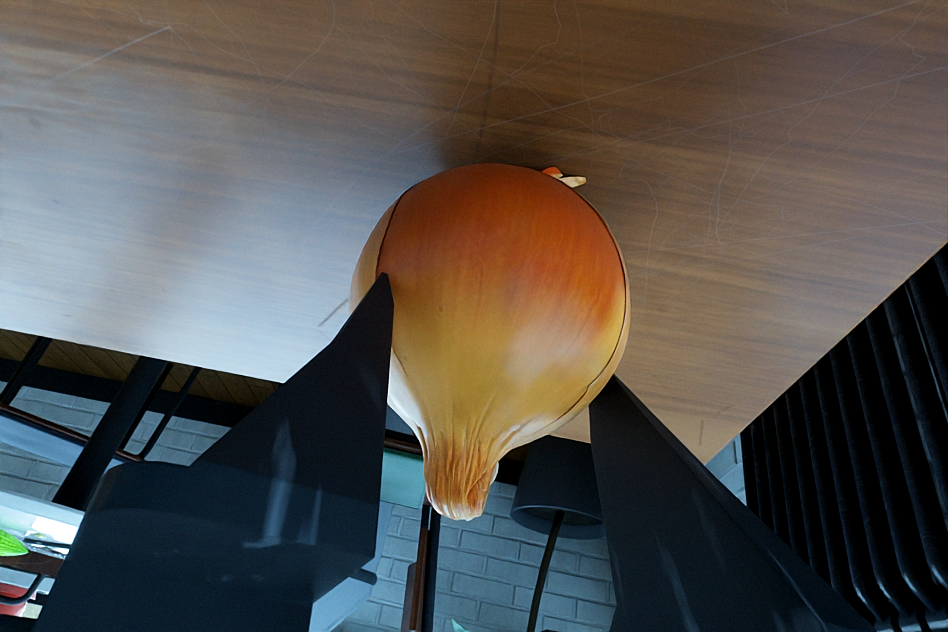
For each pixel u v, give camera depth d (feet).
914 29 0.412
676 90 0.484
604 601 6.803
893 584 2.222
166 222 0.774
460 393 0.435
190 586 0.224
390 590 6.772
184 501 0.188
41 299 1.036
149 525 0.189
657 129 0.518
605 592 6.852
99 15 0.531
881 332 2.539
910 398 2.936
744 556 0.390
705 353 0.783
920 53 0.424
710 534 0.414
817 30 0.425
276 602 0.238
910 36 0.416
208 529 0.193
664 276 0.674
